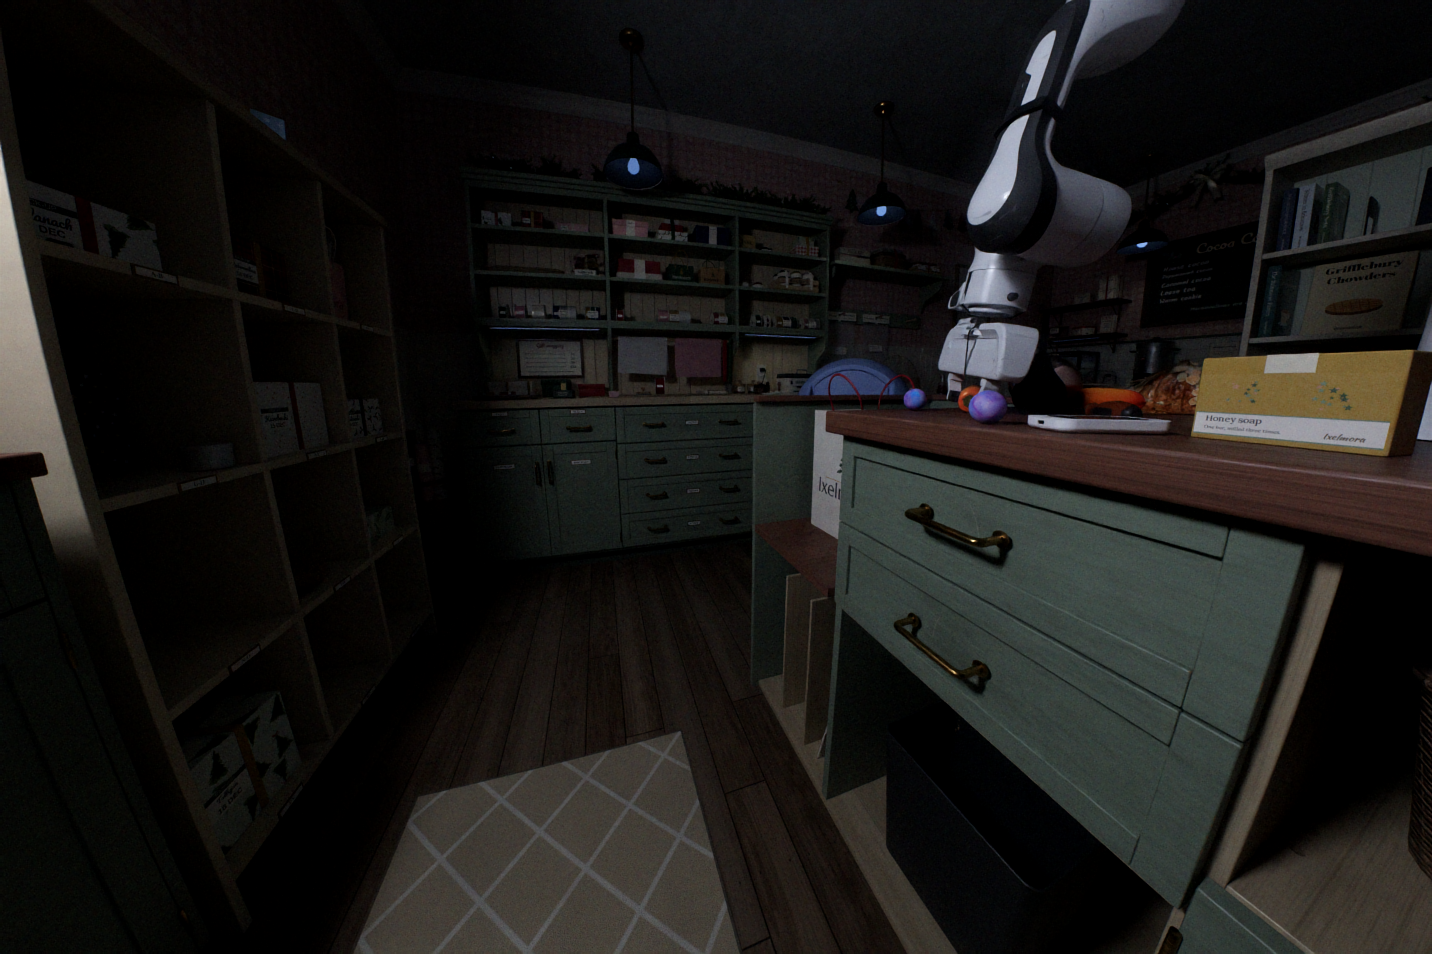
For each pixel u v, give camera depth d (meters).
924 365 3.215
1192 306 2.641
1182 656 0.236
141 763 0.488
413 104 1.884
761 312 2.672
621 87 2.023
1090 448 0.265
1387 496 0.148
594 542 1.949
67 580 0.436
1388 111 1.769
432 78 1.856
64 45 0.470
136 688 0.476
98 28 0.454
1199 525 0.223
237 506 0.711
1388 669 0.312
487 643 1.372
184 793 0.512
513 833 0.751
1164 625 0.245
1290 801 0.243
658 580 1.865
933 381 3.274
